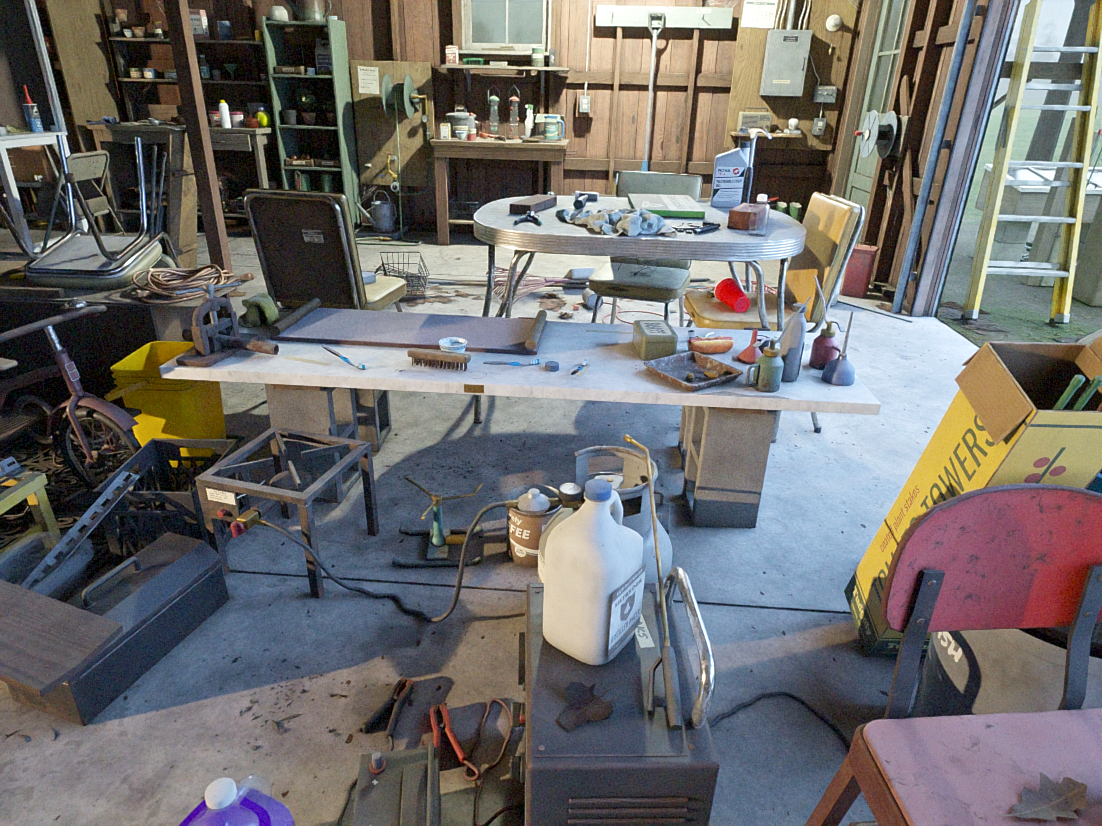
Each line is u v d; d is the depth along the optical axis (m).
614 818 1.008
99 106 5.829
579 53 5.737
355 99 5.908
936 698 1.263
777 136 5.584
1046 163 3.917
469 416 2.809
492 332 2.313
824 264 2.508
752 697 1.534
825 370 2.026
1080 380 1.061
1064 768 0.822
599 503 1.064
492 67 5.565
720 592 1.854
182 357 2.036
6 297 2.615
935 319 4.207
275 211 2.454
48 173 5.769
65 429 2.092
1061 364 1.260
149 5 5.827
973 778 0.807
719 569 1.944
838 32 5.443
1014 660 1.101
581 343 2.282
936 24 4.204
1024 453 1.168
